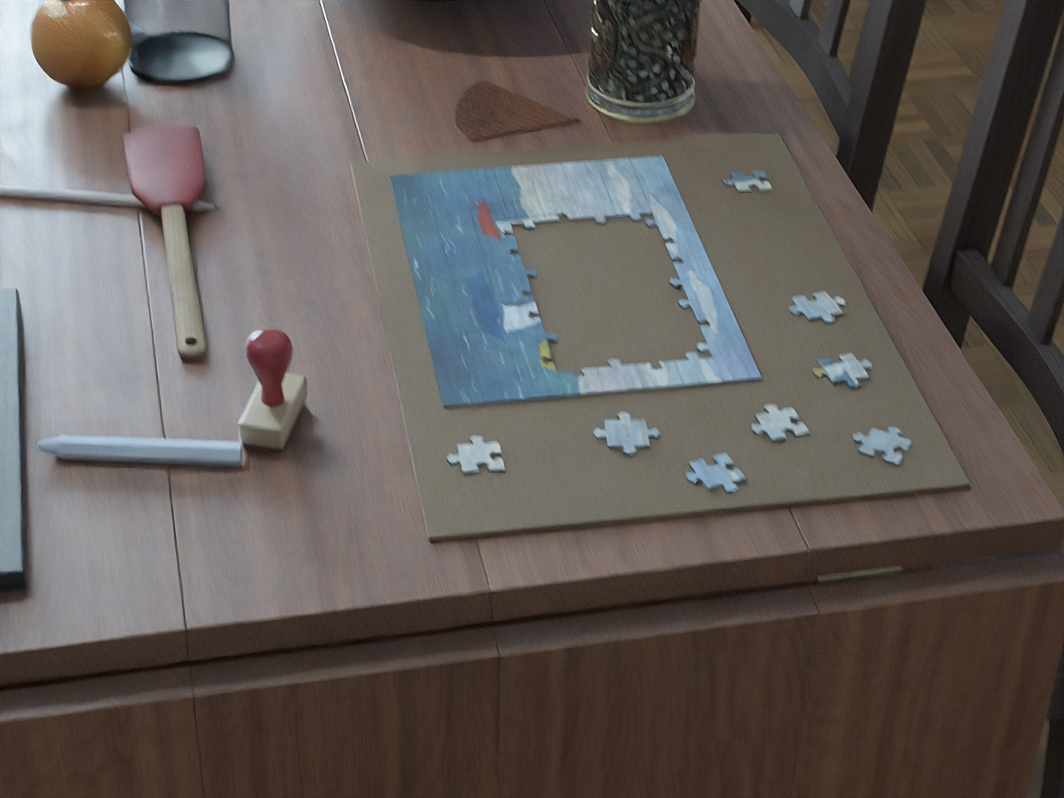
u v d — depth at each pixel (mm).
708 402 1258
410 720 1134
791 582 1168
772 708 1191
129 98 1558
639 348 1303
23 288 1349
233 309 1335
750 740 1203
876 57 1868
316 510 1175
